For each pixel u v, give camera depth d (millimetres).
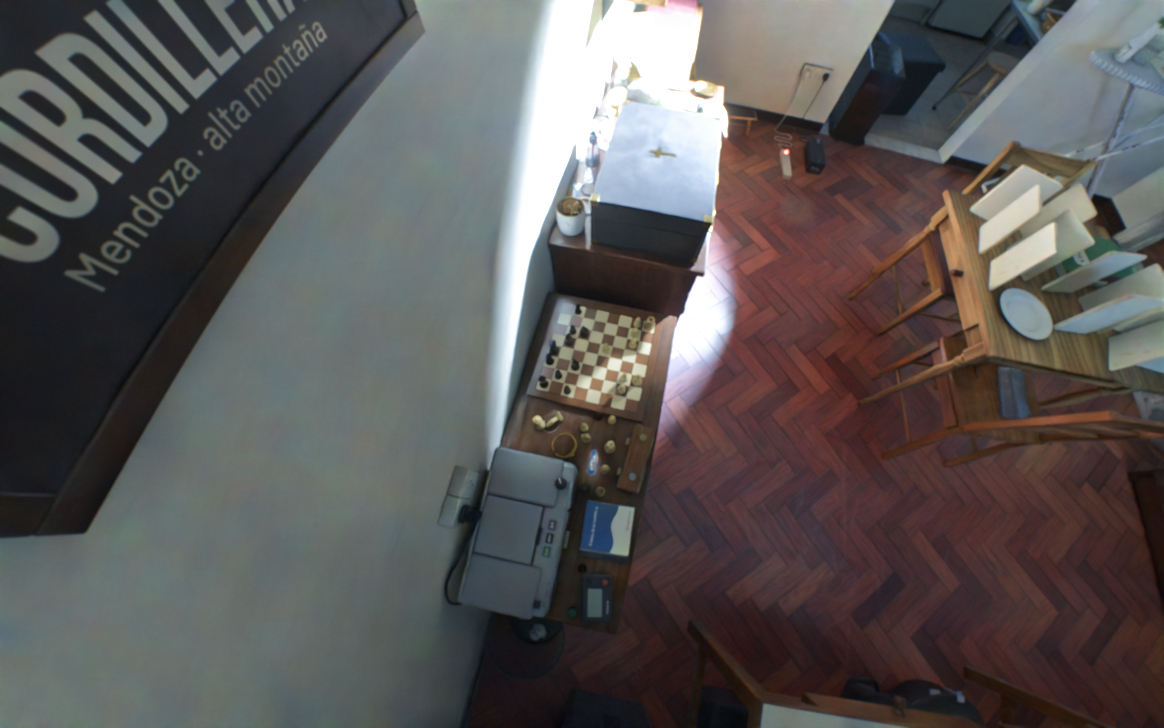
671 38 1171
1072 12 1539
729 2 1875
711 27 2015
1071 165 1174
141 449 198
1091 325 978
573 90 948
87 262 150
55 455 150
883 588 1397
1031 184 1036
